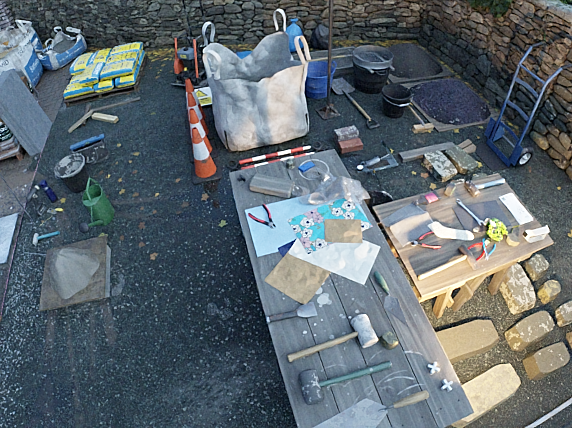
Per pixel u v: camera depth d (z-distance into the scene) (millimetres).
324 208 1740
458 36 4180
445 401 1130
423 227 1847
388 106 3584
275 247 1601
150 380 2014
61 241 2742
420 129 3481
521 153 2986
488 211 1897
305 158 1989
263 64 3640
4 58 4073
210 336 2214
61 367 2030
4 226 2833
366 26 4924
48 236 2757
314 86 3812
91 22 5170
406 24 4877
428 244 1776
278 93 3018
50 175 3303
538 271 2308
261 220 1686
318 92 3877
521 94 3450
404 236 1814
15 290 2416
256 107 3056
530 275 2350
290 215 1720
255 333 2225
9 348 2091
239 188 1854
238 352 2142
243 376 2040
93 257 2465
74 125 3818
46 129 3779
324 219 1695
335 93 4026
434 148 3283
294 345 1307
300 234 1639
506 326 2149
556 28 2770
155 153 3435
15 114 3177
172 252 2654
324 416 1128
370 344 1267
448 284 1619
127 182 3179
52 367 2027
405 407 1130
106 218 2815
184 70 4160
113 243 2720
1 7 5568
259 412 1895
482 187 1998
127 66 4066
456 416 1089
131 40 5143
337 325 1354
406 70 4251
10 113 3107
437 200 1969
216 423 1851
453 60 4382
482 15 3681
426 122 3631
